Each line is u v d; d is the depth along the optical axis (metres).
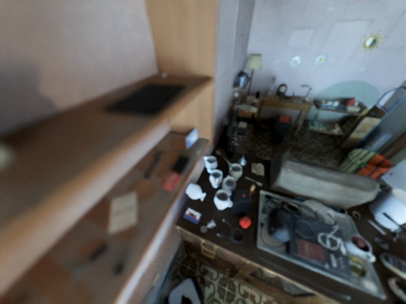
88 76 0.360
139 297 0.916
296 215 0.828
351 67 2.392
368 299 0.603
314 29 2.291
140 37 0.475
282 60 2.691
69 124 0.273
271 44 2.611
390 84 2.337
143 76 0.525
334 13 2.116
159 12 0.455
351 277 0.612
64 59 0.310
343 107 2.469
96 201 0.464
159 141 0.710
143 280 0.913
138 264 0.336
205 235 0.809
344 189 0.765
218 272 1.360
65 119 0.290
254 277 0.942
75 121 0.282
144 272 0.900
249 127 2.411
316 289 0.631
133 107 0.318
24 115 0.275
